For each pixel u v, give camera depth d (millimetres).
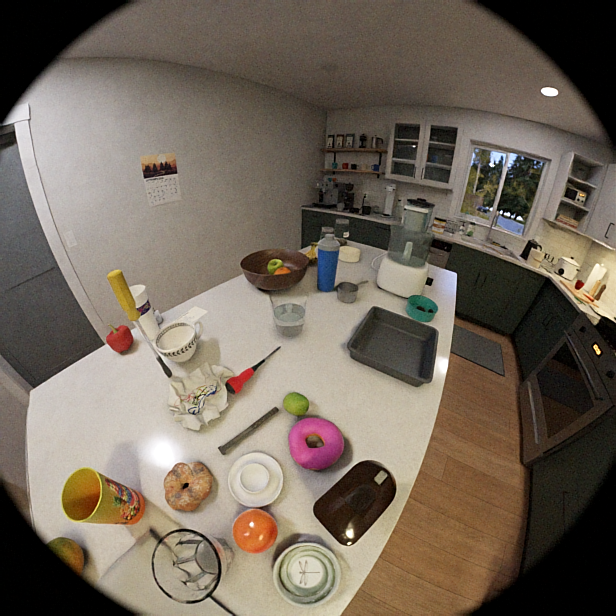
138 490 231
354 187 2751
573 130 707
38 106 390
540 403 855
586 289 997
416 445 328
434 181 1827
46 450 219
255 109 1609
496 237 1843
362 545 195
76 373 409
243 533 185
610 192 578
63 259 922
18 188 564
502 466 796
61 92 452
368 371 492
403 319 599
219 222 1937
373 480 182
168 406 386
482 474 797
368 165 2463
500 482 721
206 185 1649
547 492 455
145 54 655
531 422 840
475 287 1832
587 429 423
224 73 1183
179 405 372
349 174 2700
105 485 158
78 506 129
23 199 620
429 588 381
